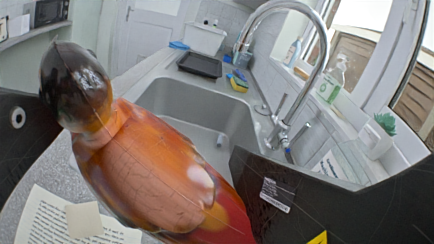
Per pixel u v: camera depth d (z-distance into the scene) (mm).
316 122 380
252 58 1144
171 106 636
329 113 350
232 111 651
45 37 946
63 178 168
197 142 607
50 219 108
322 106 377
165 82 580
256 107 602
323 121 355
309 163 363
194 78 653
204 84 622
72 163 193
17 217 63
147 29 1789
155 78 532
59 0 694
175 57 778
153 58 682
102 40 1600
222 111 652
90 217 147
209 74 676
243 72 979
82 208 150
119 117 51
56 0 656
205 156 565
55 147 195
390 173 211
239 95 654
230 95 623
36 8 472
